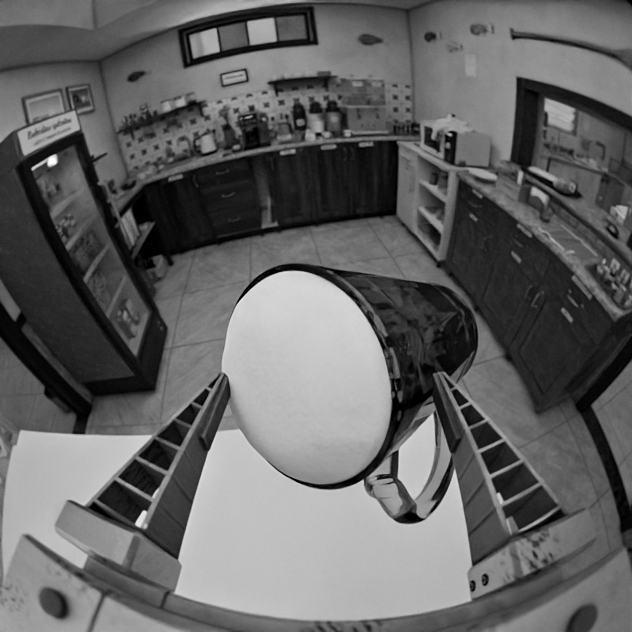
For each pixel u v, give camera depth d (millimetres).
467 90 1569
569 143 2627
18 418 1527
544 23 497
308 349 83
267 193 2987
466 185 1589
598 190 2645
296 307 89
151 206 2427
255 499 462
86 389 1623
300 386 83
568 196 1087
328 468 87
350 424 80
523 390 1420
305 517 433
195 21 1506
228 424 1522
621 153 2507
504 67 1069
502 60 1042
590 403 1169
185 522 65
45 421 1529
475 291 1800
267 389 92
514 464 58
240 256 2680
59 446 527
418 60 1965
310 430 82
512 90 1132
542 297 1150
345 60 2071
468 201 1568
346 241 2672
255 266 2533
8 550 247
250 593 330
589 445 1041
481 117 1578
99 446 537
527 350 1326
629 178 2606
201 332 2038
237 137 2538
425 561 344
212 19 1535
